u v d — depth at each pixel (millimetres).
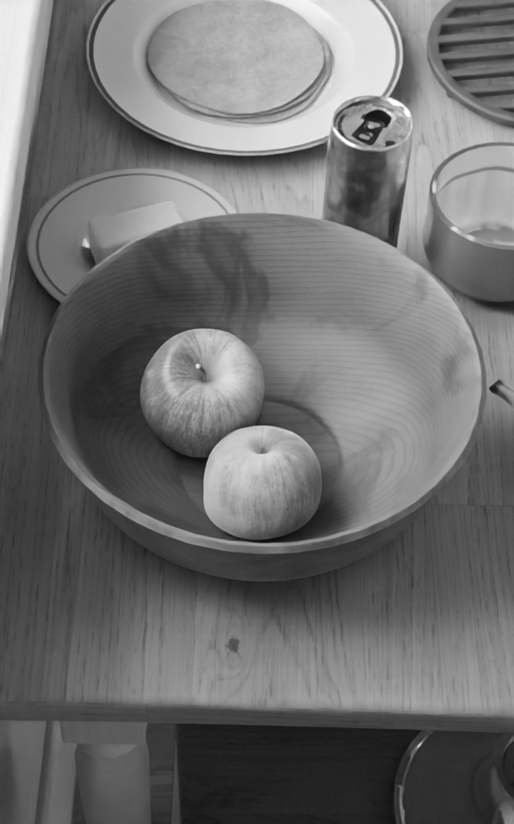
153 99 1151
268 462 876
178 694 863
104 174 1101
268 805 1142
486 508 945
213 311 988
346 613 897
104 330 943
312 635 888
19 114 911
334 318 983
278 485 871
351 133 964
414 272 933
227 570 840
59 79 1190
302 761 1164
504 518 941
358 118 973
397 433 944
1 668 872
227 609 898
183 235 954
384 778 1156
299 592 906
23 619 892
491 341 1030
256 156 1140
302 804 1143
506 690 868
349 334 980
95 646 881
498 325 1039
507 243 1079
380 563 919
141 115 1135
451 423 897
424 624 894
